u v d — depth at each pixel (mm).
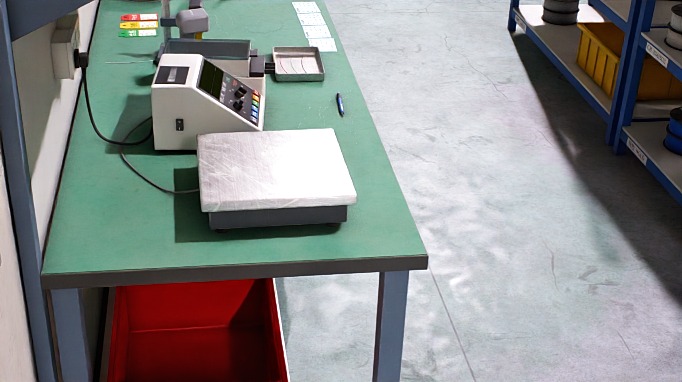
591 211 3702
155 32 2825
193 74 2139
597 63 4434
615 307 3156
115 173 2070
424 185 3836
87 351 1889
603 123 4413
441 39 5304
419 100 4567
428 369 2848
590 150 4165
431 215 3633
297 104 2418
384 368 1982
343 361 2867
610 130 4172
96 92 2438
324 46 2777
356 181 2077
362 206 1984
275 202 1831
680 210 3734
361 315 3069
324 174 1921
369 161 2161
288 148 2015
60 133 2133
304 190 1861
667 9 4119
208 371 2462
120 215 1918
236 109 2139
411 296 3169
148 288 2531
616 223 3630
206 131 2134
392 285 1881
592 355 2934
